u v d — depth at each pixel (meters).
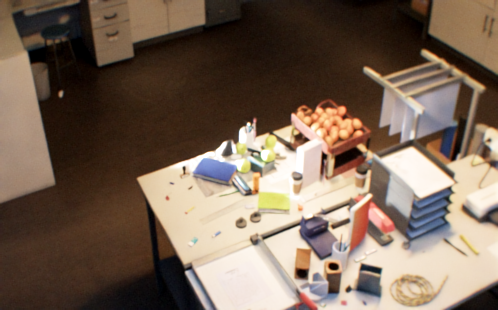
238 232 2.727
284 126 4.814
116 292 3.546
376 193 2.776
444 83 3.095
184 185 3.016
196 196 2.943
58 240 3.927
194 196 2.944
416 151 2.759
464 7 5.282
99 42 5.634
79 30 6.184
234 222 2.781
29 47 6.036
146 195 2.973
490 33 5.078
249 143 3.185
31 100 3.974
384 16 6.397
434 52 5.691
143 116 5.060
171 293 3.196
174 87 5.414
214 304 2.387
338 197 2.874
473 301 3.320
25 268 3.743
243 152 3.146
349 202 2.786
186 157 4.562
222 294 2.421
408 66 5.492
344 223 2.444
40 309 3.474
